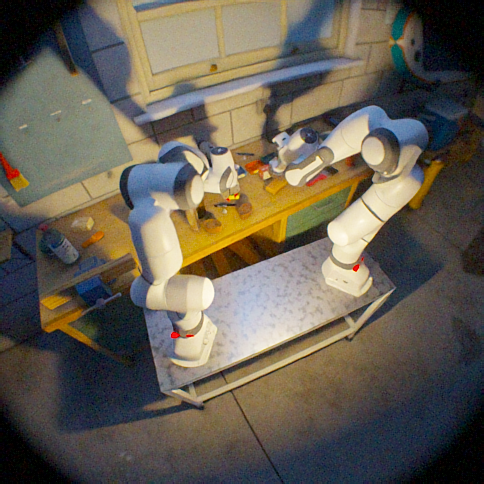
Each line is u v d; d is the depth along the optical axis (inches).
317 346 58.52
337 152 30.78
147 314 43.04
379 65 67.46
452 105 80.01
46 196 47.10
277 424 55.76
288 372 62.75
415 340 64.66
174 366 37.60
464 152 104.03
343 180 53.64
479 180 102.59
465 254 77.13
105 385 62.72
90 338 48.23
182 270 74.78
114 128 45.62
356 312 71.02
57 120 37.54
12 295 58.13
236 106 56.00
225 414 57.72
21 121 36.31
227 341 39.49
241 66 54.10
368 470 47.98
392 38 57.15
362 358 63.30
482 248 66.95
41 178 44.34
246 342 39.21
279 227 55.97
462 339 63.11
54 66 33.77
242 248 76.48
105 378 63.83
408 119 24.55
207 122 55.26
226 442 54.04
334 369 62.30
